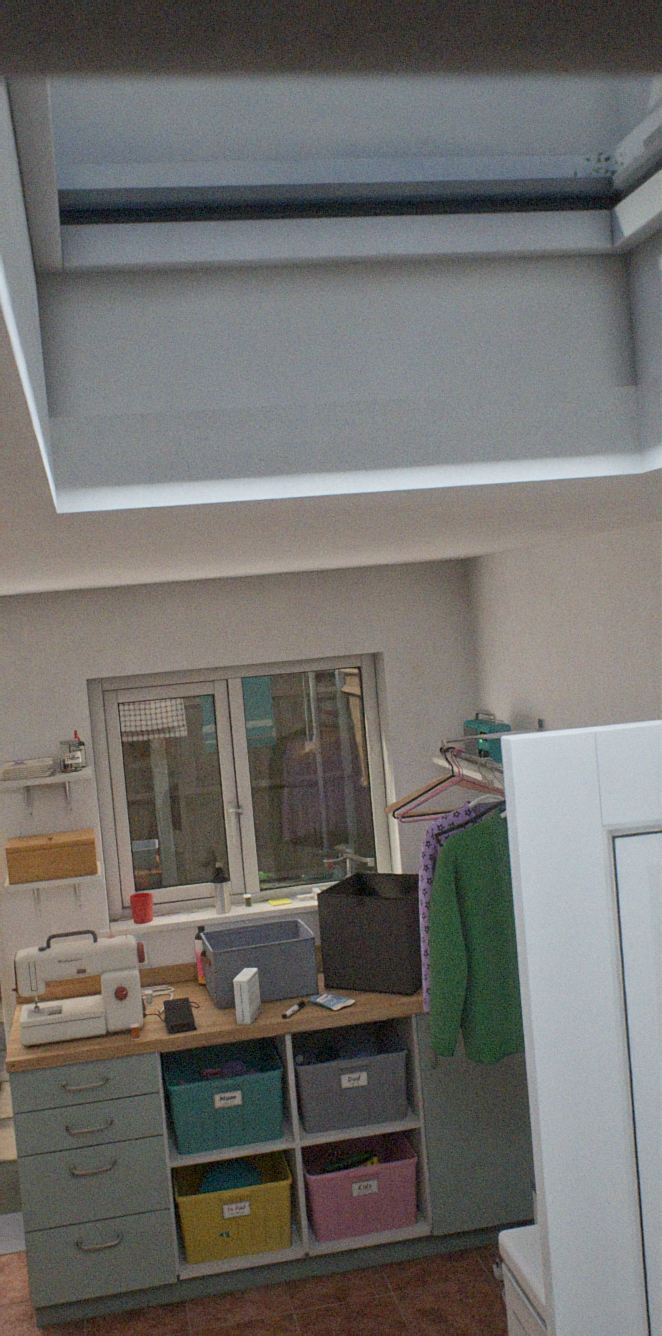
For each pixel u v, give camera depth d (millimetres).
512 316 1570
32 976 3696
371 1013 3765
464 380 1561
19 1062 3581
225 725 4394
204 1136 3754
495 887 3093
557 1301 1397
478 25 177
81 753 4098
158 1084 3671
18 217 943
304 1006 3840
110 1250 3661
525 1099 3880
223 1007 3881
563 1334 1399
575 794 1379
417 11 174
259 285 1511
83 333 1475
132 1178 3666
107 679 4303
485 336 1564
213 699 4408
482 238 1523
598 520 2635
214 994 3913
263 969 3907
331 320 1528
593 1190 1398
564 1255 1396
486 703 4296
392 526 2253
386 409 1544
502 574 4009
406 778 4362
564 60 188
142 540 2063
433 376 1554
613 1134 1399
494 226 1525
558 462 1587
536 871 1375
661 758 1392
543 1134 1387
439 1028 3079
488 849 3081
